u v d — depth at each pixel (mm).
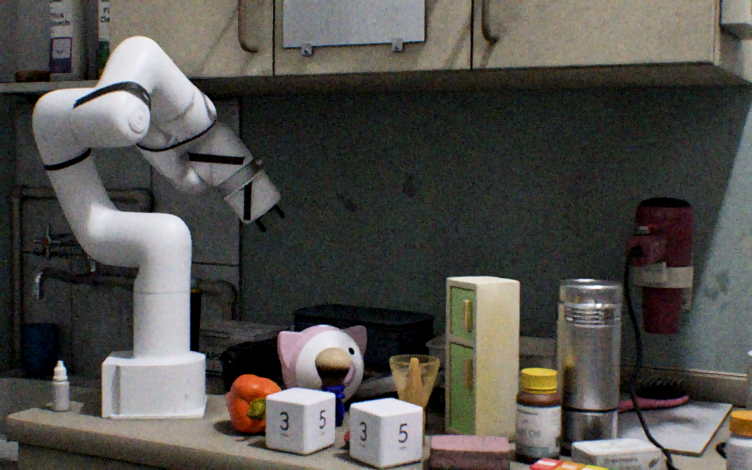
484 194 1796
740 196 1607
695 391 1638
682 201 1554
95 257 1569
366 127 1892
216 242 2043
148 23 1629
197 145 1627
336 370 1452
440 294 1843
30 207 2258
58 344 2244
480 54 1385
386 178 1879
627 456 1227
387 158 1876
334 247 1935
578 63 1327
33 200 2253
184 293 1535
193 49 1593
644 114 1666
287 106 1964
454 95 1811
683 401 1584
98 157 2166
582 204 1720
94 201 1550
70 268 2218
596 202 1709
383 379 1596
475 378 1369
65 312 2230
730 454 1161
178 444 1378
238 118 2005
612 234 1700
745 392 1604
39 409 1551
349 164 1911
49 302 2249
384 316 1705
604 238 1706
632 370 1681
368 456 1280
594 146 1706
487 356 1373
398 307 1882
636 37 1292
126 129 1413
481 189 1798
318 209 1946
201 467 1356
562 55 1335
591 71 1378
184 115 1531
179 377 1509
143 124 1435
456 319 1411
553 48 1340
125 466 1440
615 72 1389
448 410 1432
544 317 1760
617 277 1700
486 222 1797
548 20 1341
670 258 1544
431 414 1546
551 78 1500
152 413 1502
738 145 1605
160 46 1621
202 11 1582
